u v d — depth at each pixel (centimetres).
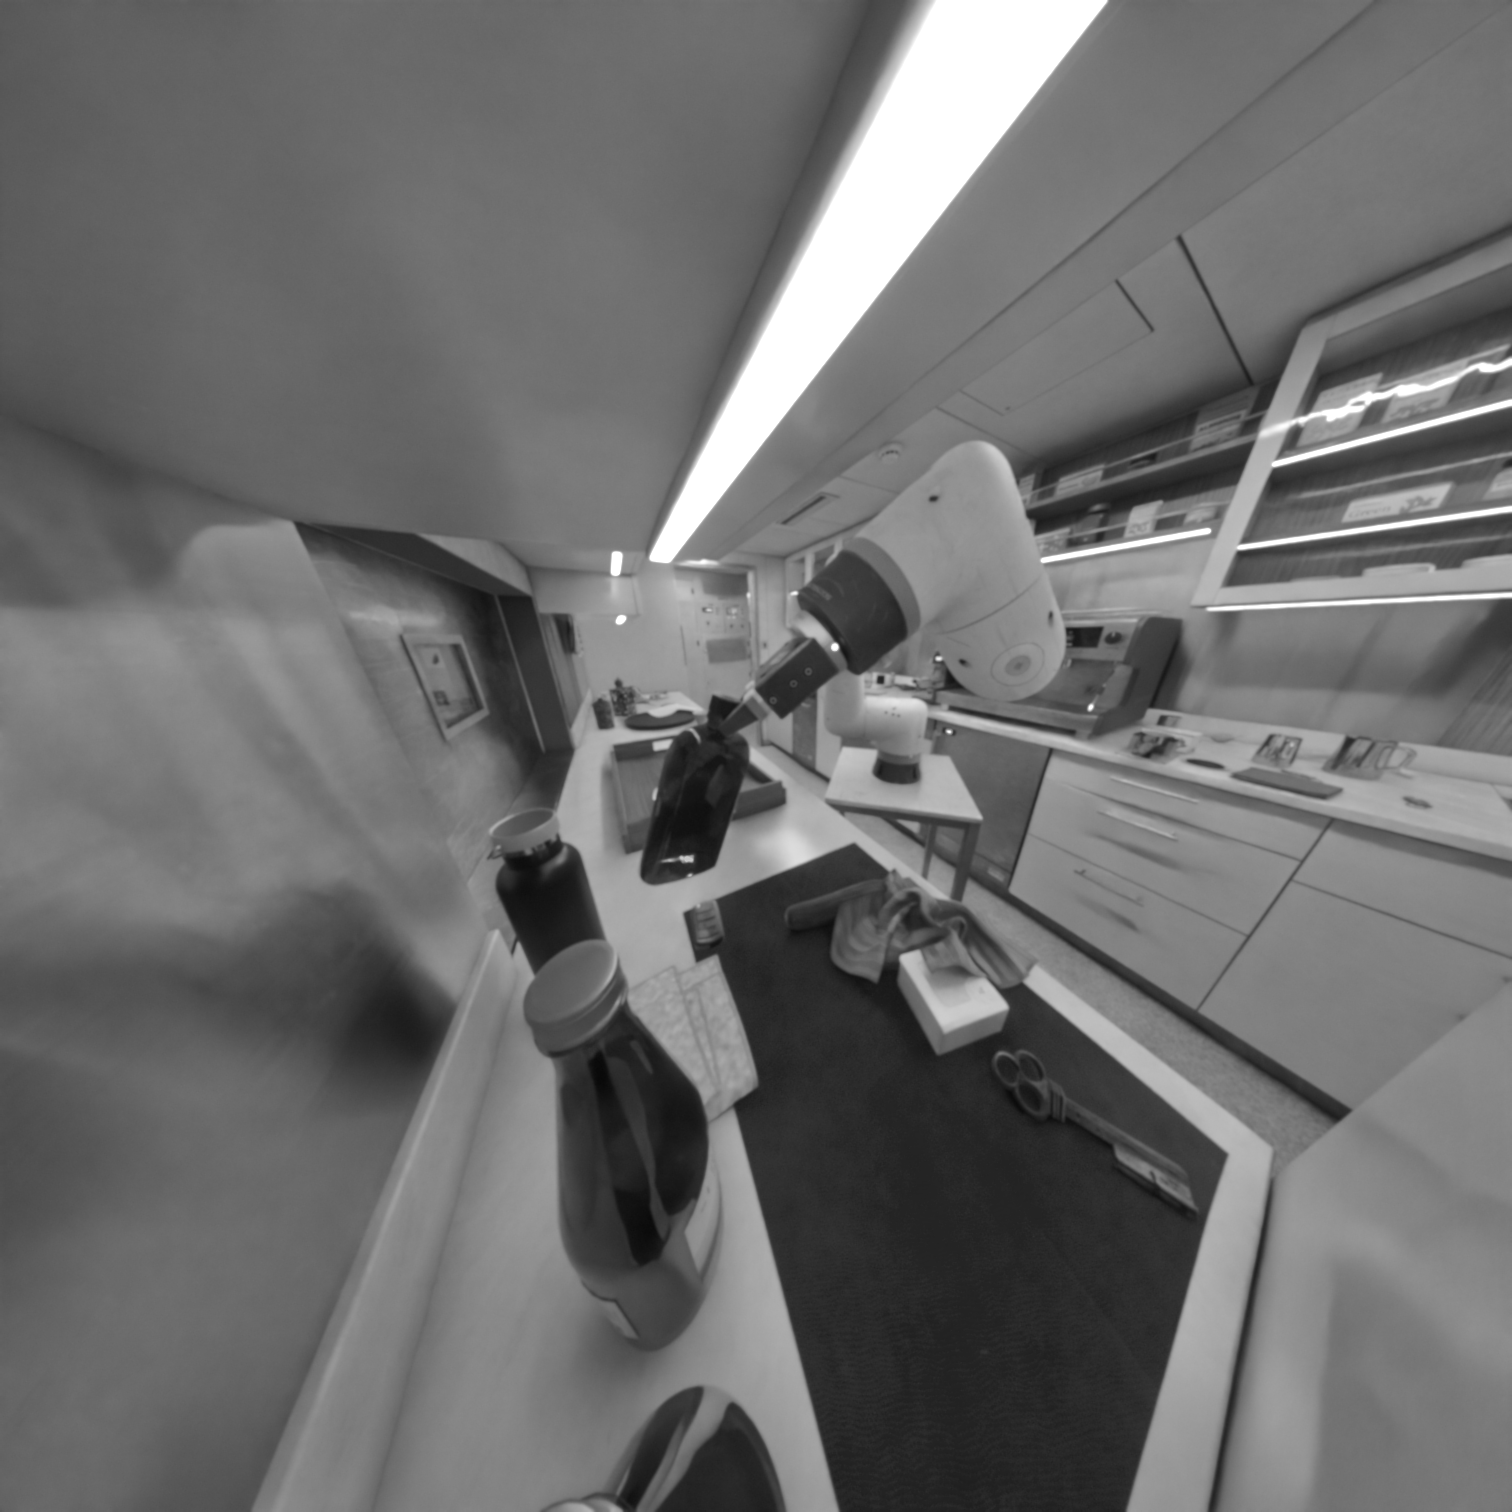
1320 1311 16.2
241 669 17.8
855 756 116.2
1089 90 5.0
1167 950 108.6
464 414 12.1
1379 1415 12.1
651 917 48.0
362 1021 20.5
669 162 5.7
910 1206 23.5
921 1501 15.5
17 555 11.5
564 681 124.3
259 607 19.3
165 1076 12.5
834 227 5.9
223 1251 13.0
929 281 7.7
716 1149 26.2
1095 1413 17.2
